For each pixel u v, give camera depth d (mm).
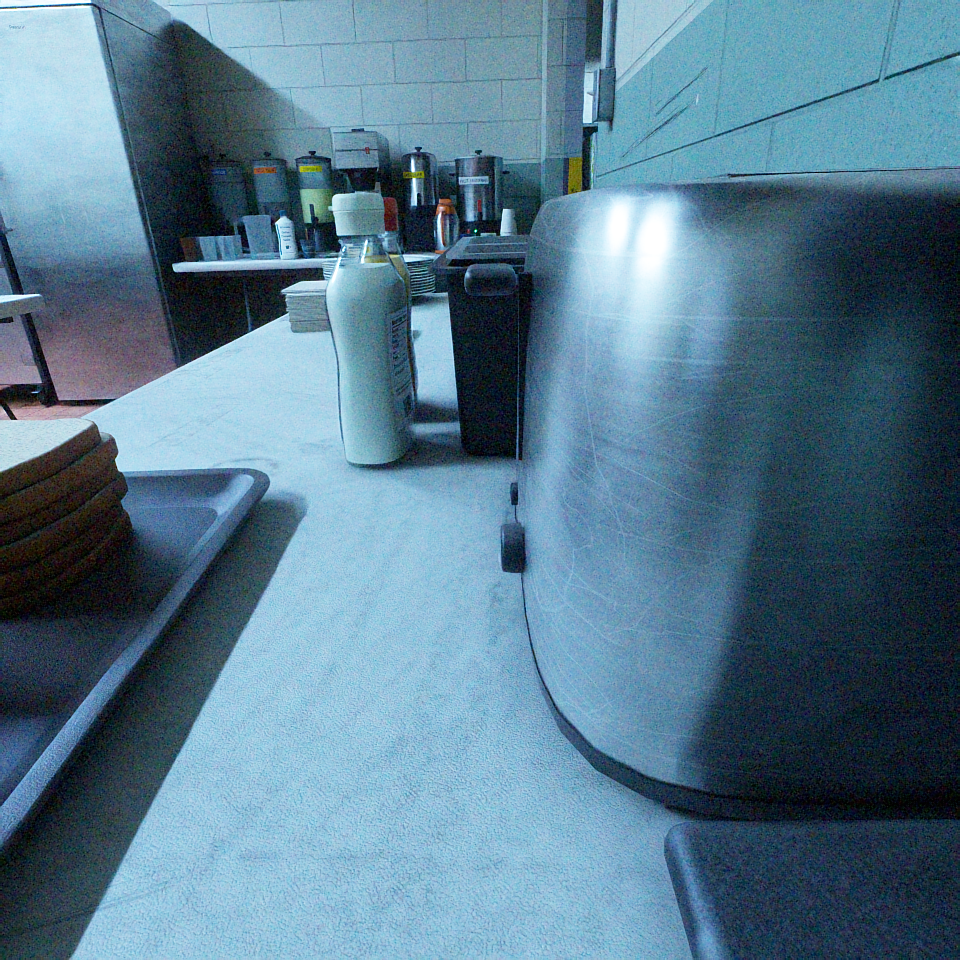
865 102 524
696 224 139
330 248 3525
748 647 163
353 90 3429
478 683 255
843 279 129
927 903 149
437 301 1402
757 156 735
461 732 231
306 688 256
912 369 132
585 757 210
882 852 162
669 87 1076
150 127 3047
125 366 3259
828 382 135
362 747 226
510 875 181
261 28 3315
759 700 169
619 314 154
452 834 193
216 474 427
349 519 398
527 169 3581
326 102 3455
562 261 186
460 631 288
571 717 210
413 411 507
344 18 3291
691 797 188
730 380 140
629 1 1351
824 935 144
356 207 418
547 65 3117
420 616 299
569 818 197
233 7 3277
